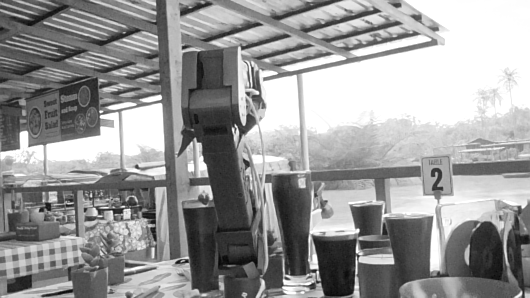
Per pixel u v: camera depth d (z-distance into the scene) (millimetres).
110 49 6329
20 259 2096
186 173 2466
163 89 2471
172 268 1412
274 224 9336
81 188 3153
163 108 2472
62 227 6642
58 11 5227
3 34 5891
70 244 2259
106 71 7498
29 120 8151
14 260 2078
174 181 2426
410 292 767
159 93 8776
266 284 1089
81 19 5592
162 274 1335
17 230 2335
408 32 5789
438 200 1158
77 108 7182
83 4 4920
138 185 2772
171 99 2435
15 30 5524
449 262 881
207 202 1035
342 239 987
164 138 2470
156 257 7573
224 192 828
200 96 762
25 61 6652
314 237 1013
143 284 1225
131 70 7476
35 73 7735
